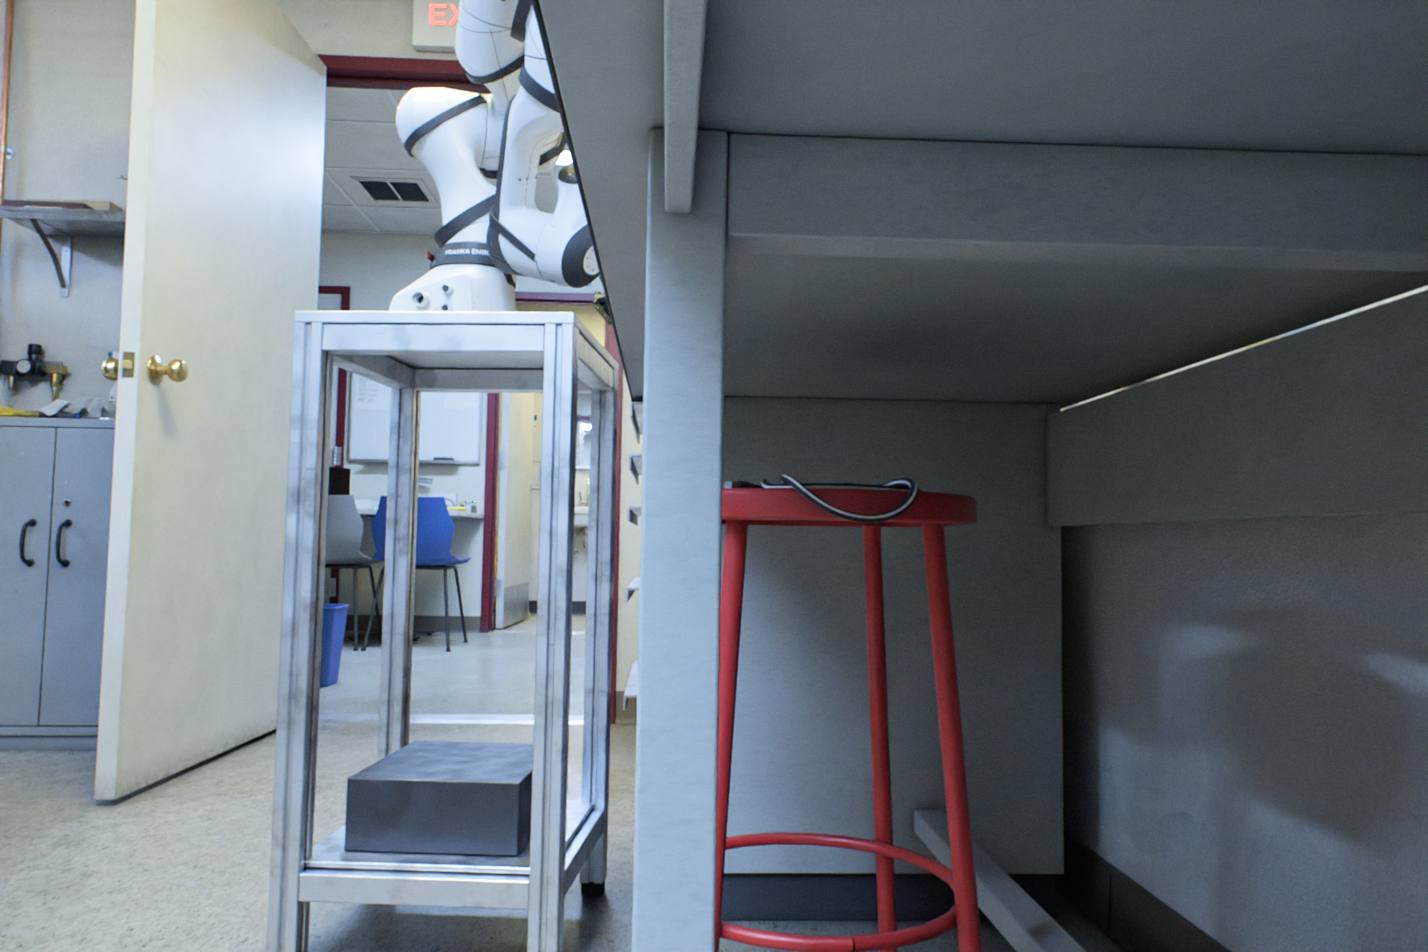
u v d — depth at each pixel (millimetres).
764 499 946
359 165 5259
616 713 3230
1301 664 1098
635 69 499
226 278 2626
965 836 980
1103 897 1568
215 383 2576
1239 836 1210
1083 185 581
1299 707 1101
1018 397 1569
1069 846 1700
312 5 3328
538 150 1429
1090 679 1636
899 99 528
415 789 1396
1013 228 577
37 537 2745
